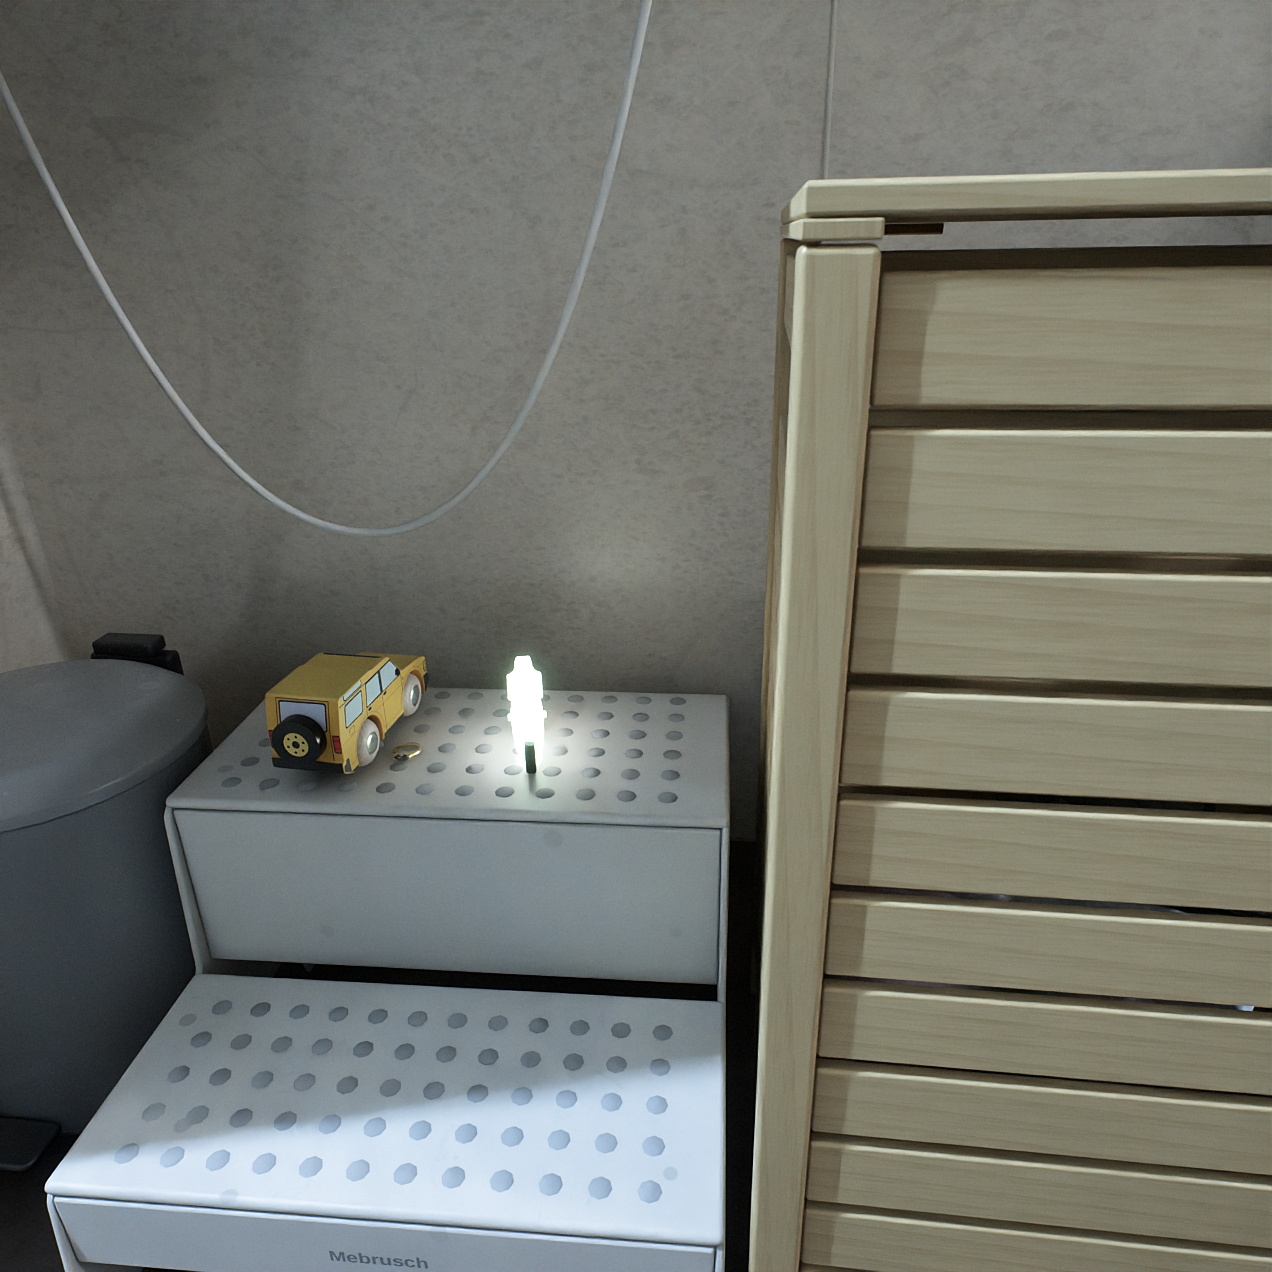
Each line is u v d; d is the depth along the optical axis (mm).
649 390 698
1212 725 316
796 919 366
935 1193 423
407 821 575
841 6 587
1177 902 346
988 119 602
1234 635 302
